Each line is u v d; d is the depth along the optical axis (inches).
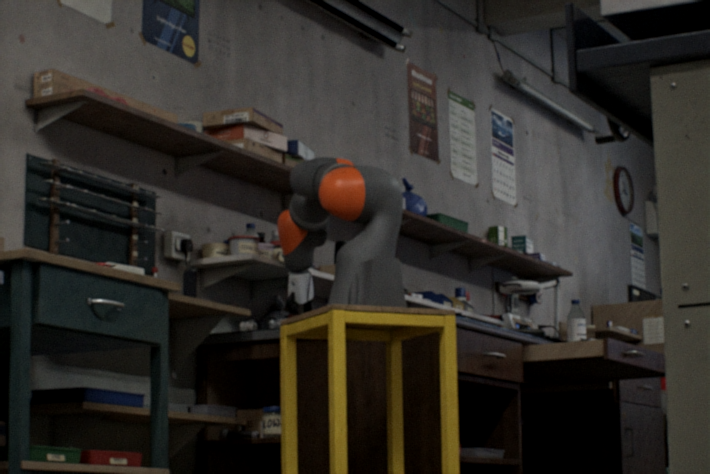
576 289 340.03
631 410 247.83
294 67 239.79
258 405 217.61
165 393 161.24
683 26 81.32
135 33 203.23
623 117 81.91
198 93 215.18
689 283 72.31
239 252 206.77
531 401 250.22
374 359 194.76
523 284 258.67
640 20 80.33
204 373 206.56
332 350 167.24
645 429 253.32
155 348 161.75
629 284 373.31
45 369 179.99
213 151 205.58
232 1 225.63
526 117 324.30
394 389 184.15
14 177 178.73
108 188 194.25
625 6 79.16
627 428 243.81
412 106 275.61
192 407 194.44
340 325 167.81
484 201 299.77
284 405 178.17
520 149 319.31
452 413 171.67
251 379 218.27
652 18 80.01
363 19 254.93
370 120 260.68
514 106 318.97
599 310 345.65
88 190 190.58
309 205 199.24
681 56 73.53
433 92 284.16
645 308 340.56
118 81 198.83
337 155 249.10
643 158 394.25
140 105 196.18
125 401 178.74
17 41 181.59
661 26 81.32
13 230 177.61
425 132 279.25
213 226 215.05
